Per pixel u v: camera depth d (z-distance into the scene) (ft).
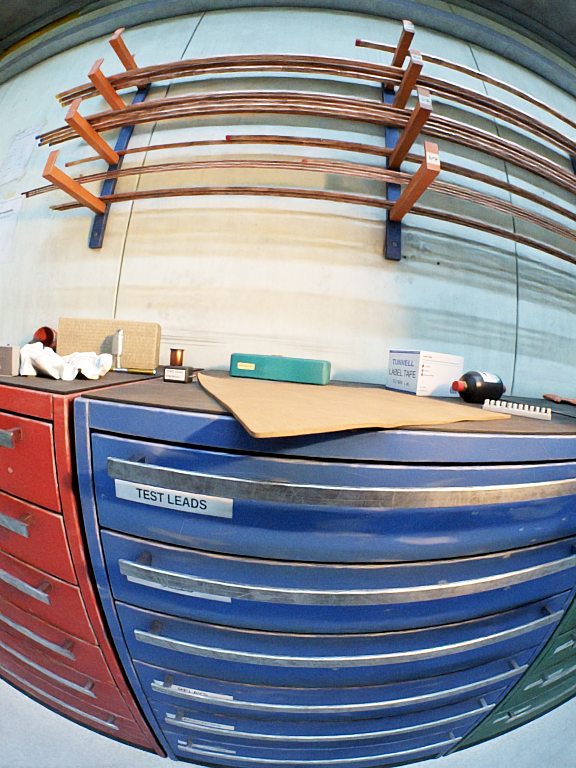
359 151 2.456
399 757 1.061
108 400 0.904
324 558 0.909
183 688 0.982
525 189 2.537
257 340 2.707
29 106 2.492
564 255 2.391
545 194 2.530
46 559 0.940
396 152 2.247
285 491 0.793
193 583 0.820
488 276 2.626
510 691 1.002
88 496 0.910
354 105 1.819
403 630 0.945
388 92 2.424
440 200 2.581
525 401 2.135
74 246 2.665
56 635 0.984
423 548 0.904
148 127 2.558
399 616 0.927
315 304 2.678
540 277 2.613
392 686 0.965
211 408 0.922
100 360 1.345
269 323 2.696
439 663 0.952
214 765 1.107
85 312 2.713
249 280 2.672
